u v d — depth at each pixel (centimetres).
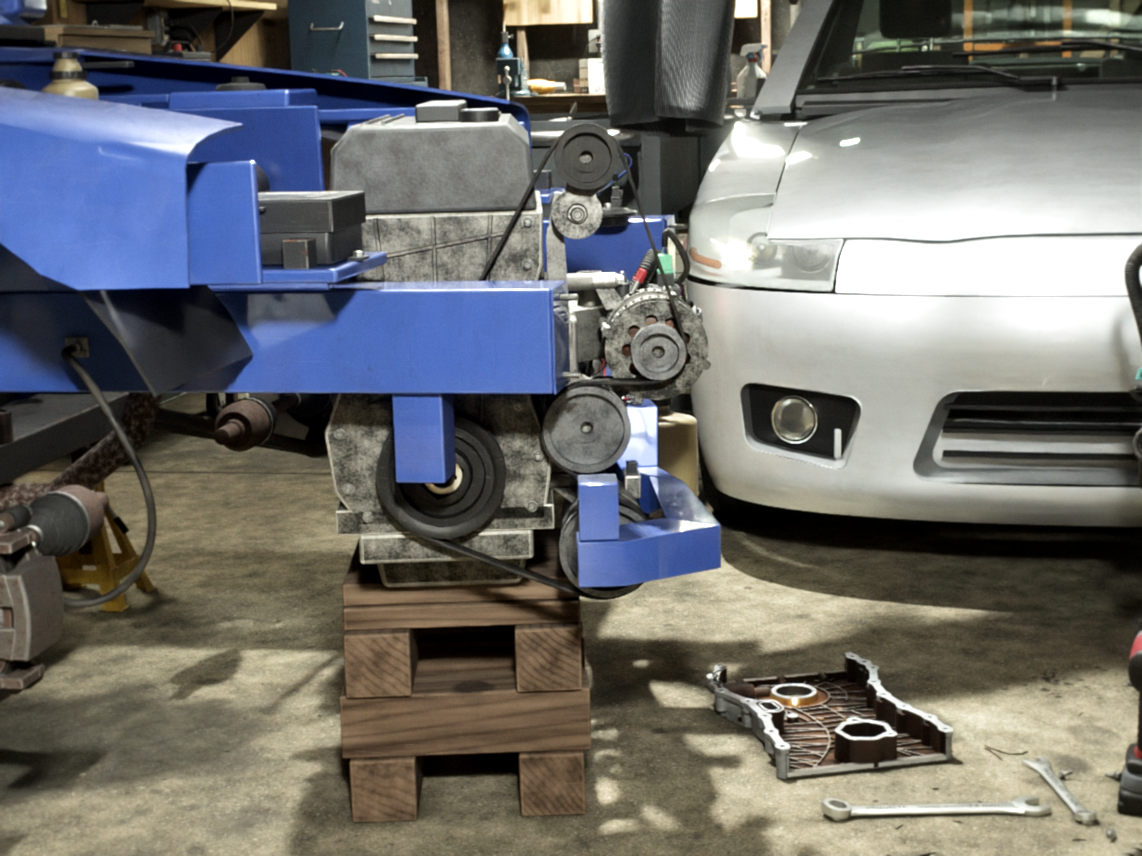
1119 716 286.9
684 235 732.1
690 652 324.0
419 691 252.7
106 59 352.9
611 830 248.9
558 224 226.5
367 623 250.6
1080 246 327.8
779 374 346.1
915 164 372.8
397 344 212.6
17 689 207.4
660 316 229.2
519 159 225.6
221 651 332.3
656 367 228.6
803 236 345.8
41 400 316.6
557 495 447.7
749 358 349.9
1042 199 340.3
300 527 422.9
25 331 220.7
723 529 410.0
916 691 300.7
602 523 216.3
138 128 186.6
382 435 231.5
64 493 242.8
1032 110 412.5
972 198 345.8
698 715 292.3
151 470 490.2
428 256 227.5
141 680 317.4
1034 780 262.3
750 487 357.9
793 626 337.4
